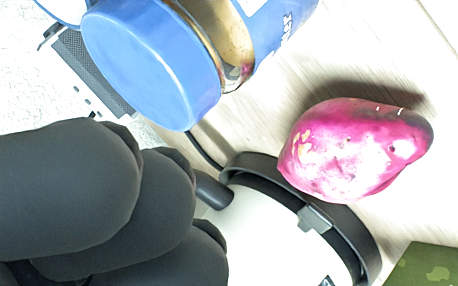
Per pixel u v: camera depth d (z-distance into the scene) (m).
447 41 0.266
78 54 0.459
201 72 0.231
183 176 0.064
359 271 0.479
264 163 0.476
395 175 0.306
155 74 0.233
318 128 0.304
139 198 0.059
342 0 0.288
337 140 0.295
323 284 0.448
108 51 0.250
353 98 0.312
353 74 0.326
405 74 0.297
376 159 0.285
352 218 0.450
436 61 0.275
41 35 0.613
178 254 0.072
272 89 0.400
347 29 0.302
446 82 0.281
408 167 0.356
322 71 0.344
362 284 0.502
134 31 0.219
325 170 0.306
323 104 0.315
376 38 0.292
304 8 0.266
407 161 0.282
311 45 0.333
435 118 0.306
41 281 0.065
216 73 0.237
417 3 0.260
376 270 0.477
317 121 0.307
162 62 0.220
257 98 0.424
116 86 0.277
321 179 0.312
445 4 0.249
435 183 0.349
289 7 0.255
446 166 0.329
